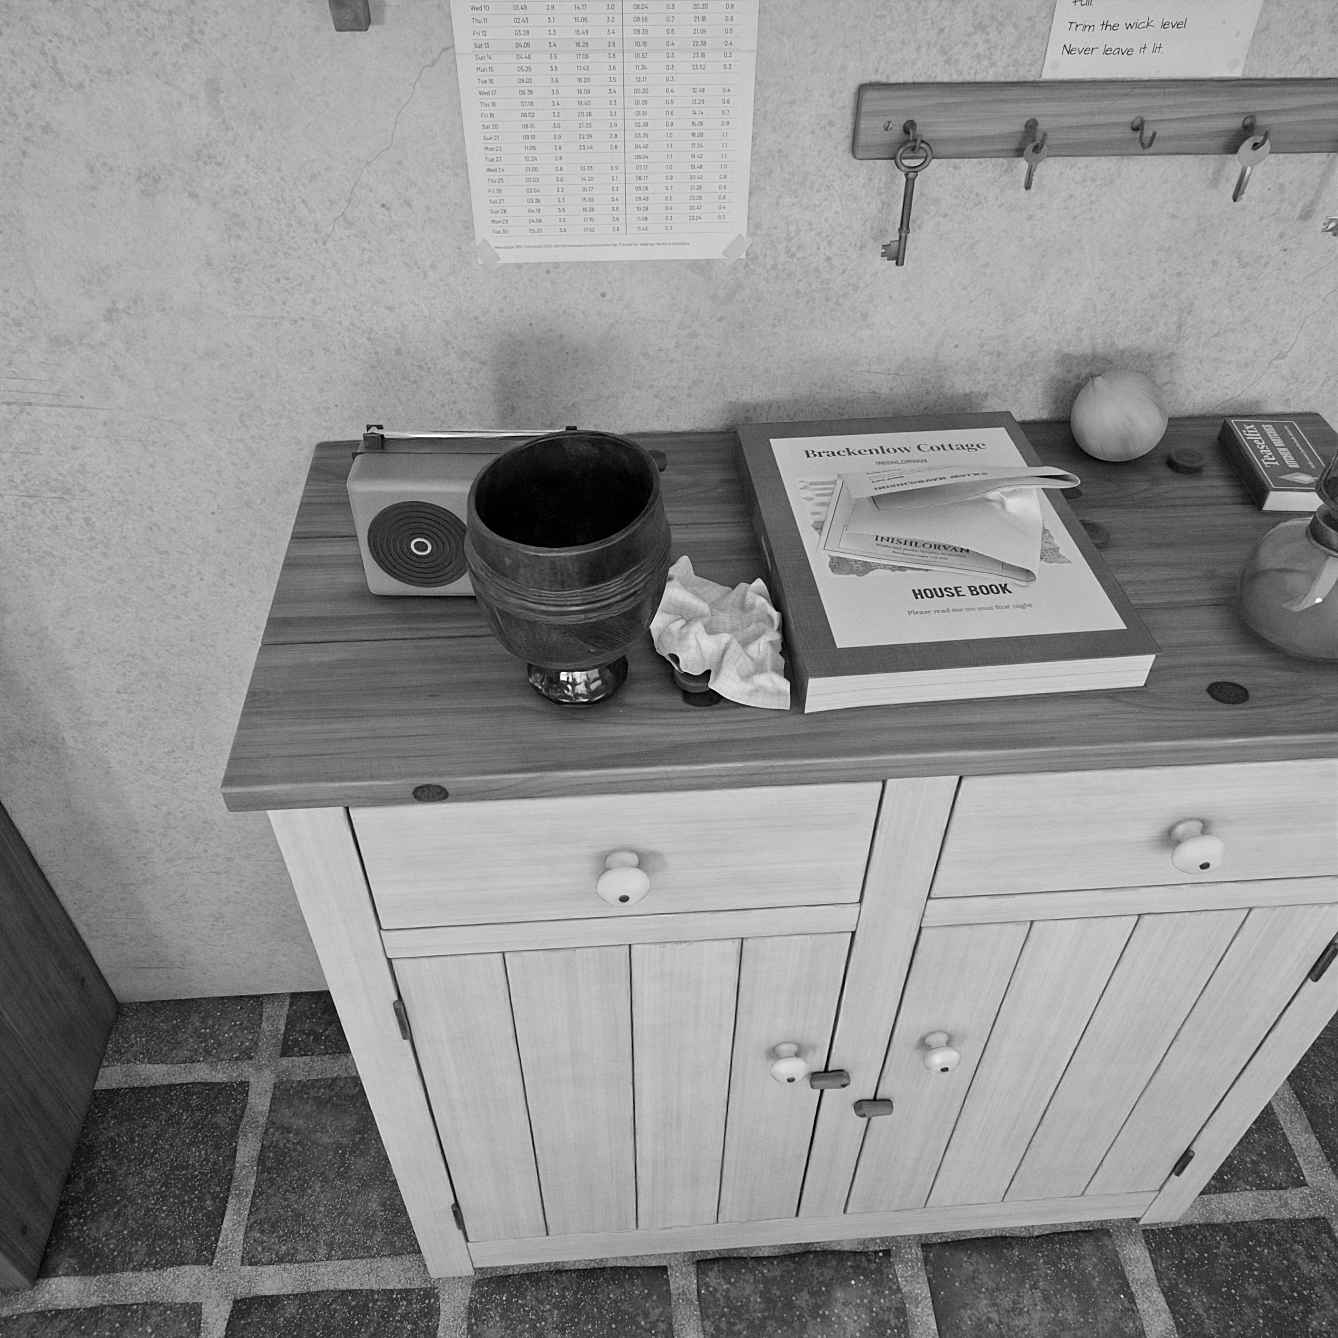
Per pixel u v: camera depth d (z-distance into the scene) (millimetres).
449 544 799
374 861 793
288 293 908
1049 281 950
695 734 743
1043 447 1002
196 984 1537
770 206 891
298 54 794
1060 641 762
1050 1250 1332
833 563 821
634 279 922
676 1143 1120
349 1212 1354
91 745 1225
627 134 846
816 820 800
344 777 713
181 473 1010
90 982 1464
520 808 767
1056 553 833
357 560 873
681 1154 1137
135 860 1356
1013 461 922
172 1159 1398
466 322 936
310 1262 1315
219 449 997
